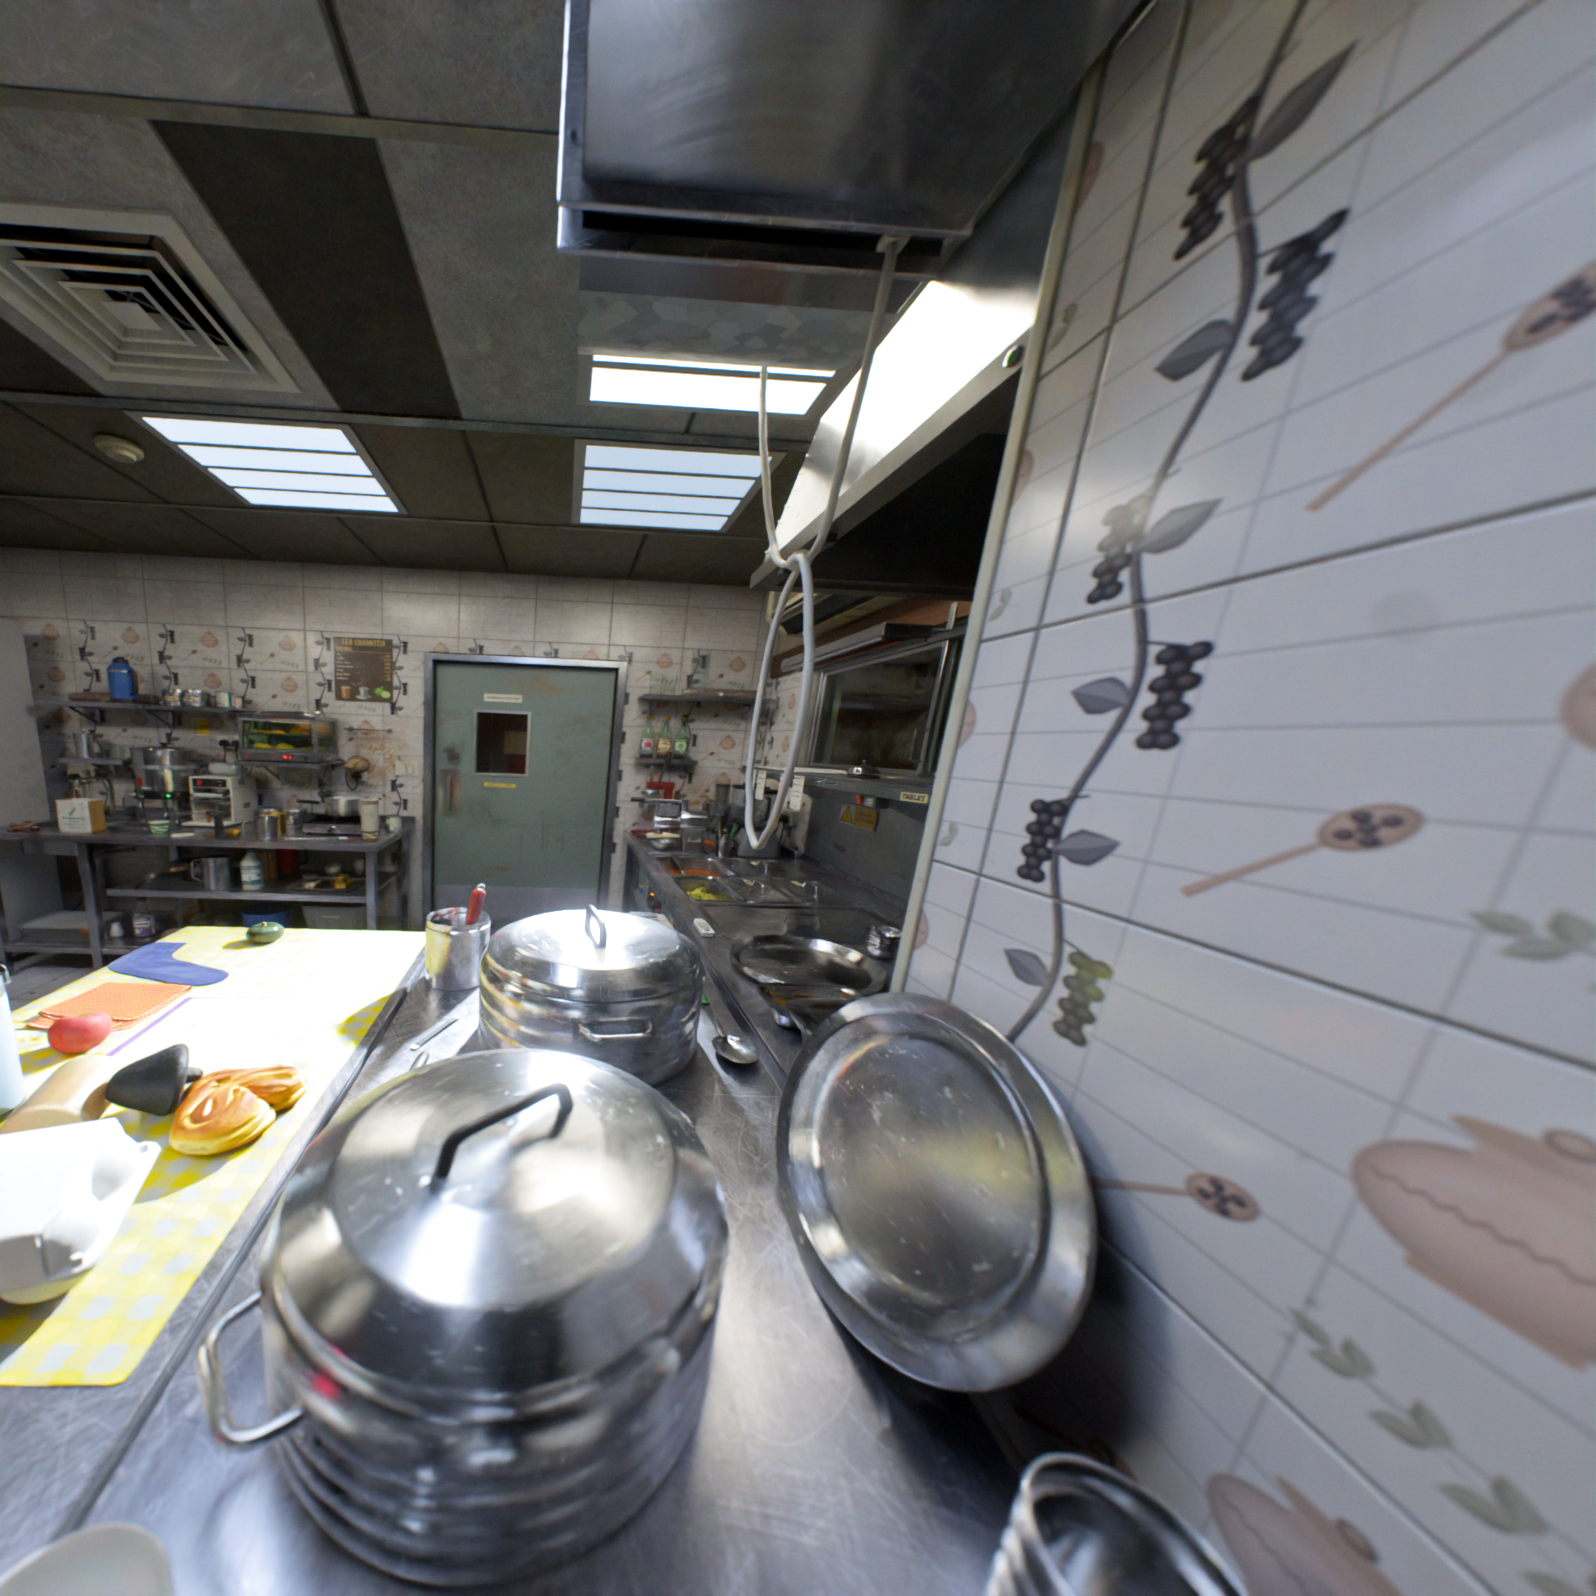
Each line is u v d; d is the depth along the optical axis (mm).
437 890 3189
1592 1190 194
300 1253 350
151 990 959
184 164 829
